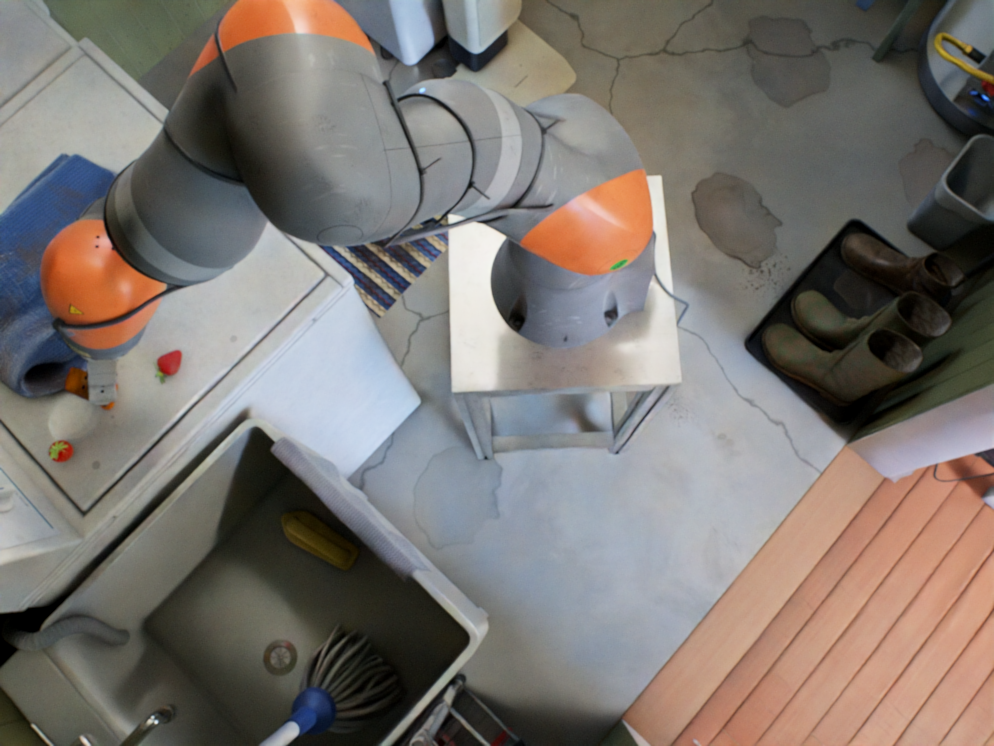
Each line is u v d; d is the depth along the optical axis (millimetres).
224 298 1215
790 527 2002
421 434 2090
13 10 1374
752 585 1967
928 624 1931
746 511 2015
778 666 1915
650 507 2024
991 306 1825
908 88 2324
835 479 2030
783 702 1894
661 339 1315
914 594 1950
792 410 2080
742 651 1926
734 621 1946
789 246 2201
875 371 1782
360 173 617
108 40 2221
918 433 1729
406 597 1460
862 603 1948
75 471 1150
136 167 725
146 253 744
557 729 1892
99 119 1305
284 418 1410
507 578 1988
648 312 1328
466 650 1132
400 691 1417
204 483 1243
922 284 2027
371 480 2061
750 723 1883
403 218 677
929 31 2262
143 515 1226
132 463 1156
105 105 1312
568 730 1891
